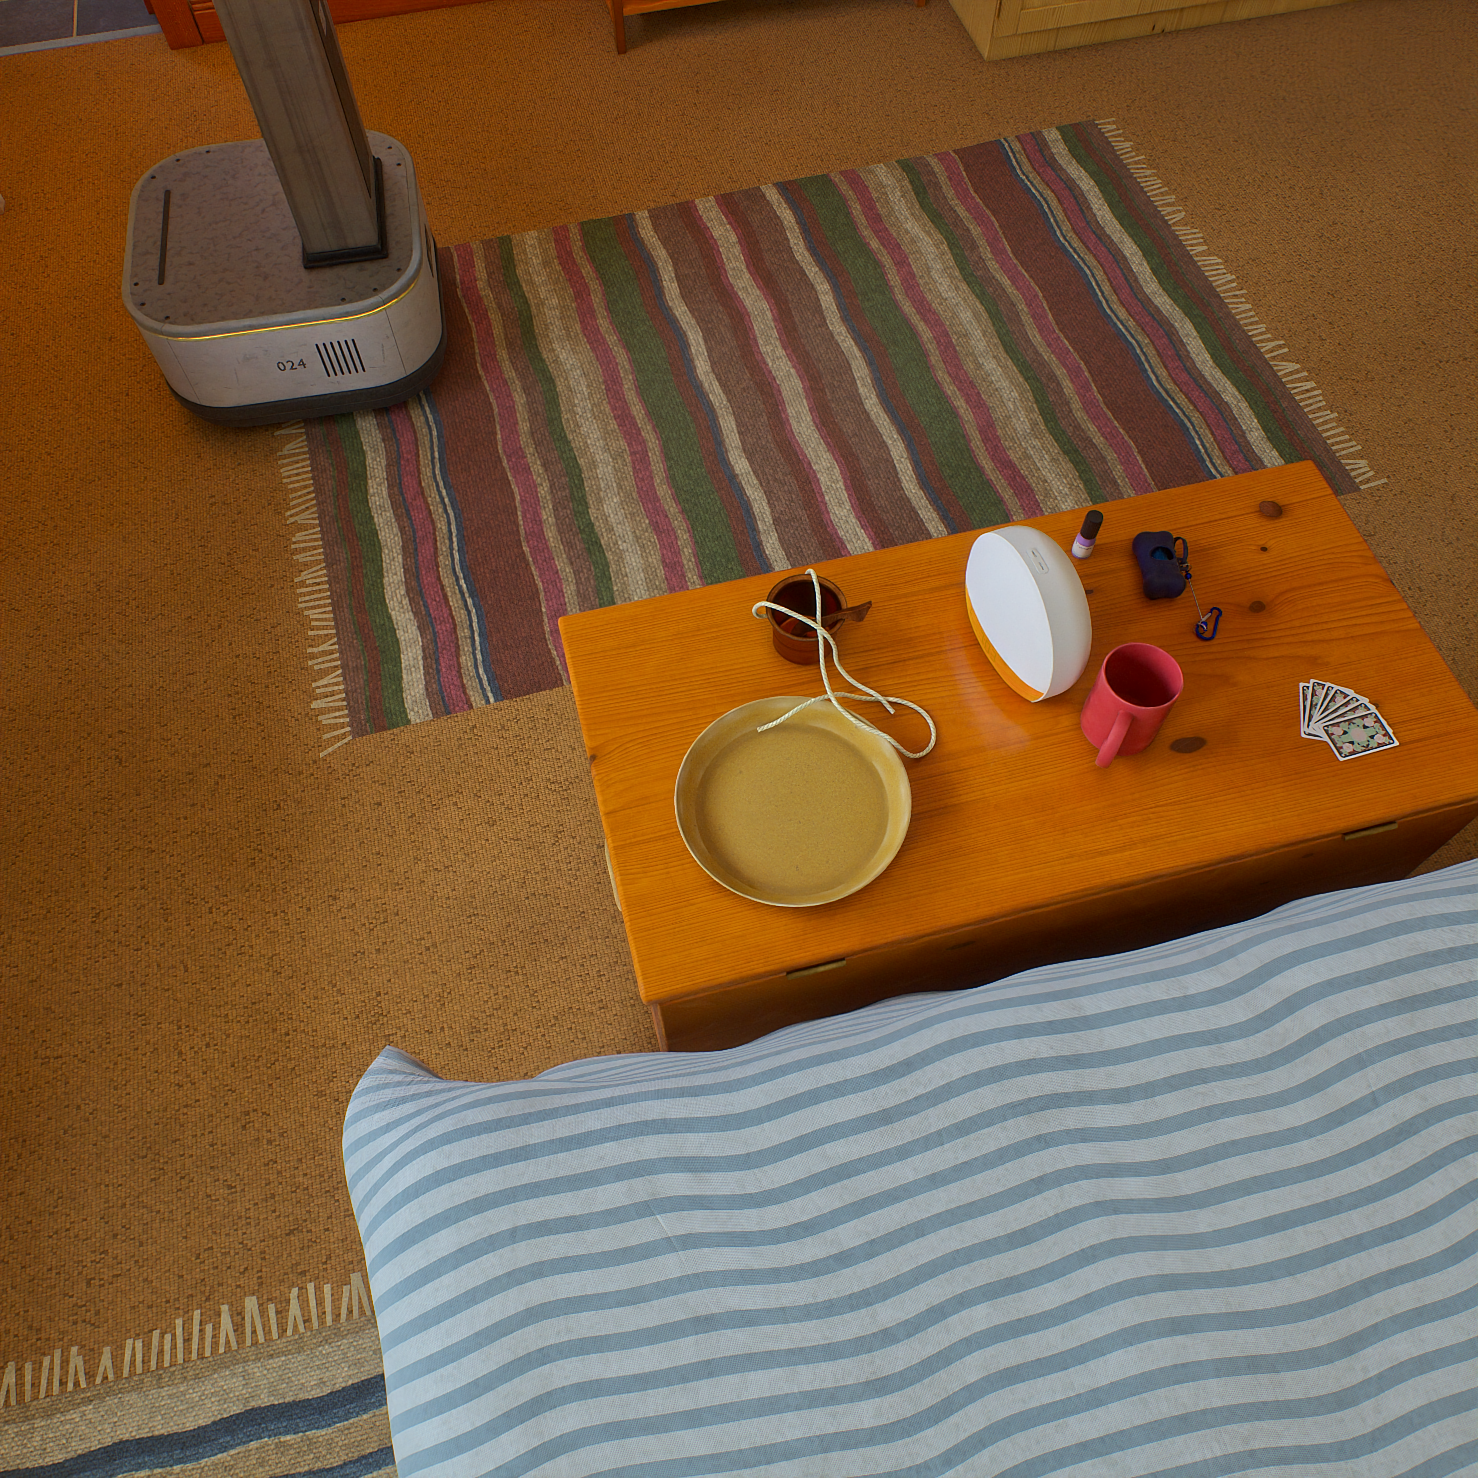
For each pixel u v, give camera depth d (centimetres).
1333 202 246.7
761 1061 104.1
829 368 224.1
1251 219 244.3
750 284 235.7
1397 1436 86.8
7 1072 160.7
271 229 205.7
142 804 180.6
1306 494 145.2
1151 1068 100.3
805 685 132.5
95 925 171.0
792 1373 89.4
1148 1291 91.5
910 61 273.0
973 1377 89.2
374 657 192.9
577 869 174.4
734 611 137.6
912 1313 91.3
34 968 167.9
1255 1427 87.0
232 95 269.6
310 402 209.9
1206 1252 93.1
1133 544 139.3
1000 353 225.5
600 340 228.5
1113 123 260.7
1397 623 135.7
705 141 259.3
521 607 197.5
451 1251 94.1
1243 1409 87.5
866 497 208.4
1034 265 237.7
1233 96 265.0
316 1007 164.6
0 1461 138.0
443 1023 163.3
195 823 178.9
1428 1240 93.4
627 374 223.9
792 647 130.7
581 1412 88.4
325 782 182.1
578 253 241.1
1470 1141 97.1
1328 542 141.5
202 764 183.9
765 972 116.7
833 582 139.5
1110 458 212.2
